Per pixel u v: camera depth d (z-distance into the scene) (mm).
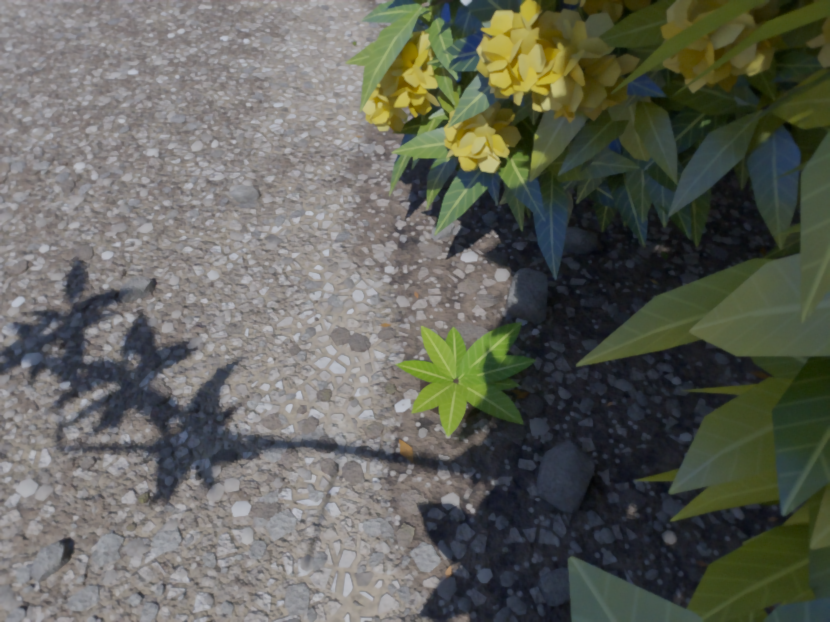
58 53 1419
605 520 738
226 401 835
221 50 1436
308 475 766
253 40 1468
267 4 1588
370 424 811
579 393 851
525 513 742
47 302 944
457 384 839
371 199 1106
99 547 708
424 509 741
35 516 735
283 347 895
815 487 201
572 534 727
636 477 773
